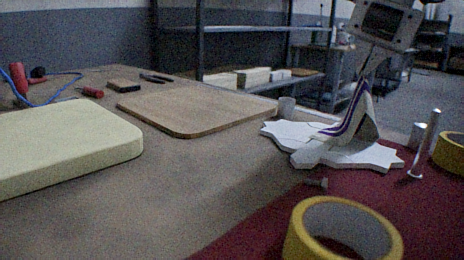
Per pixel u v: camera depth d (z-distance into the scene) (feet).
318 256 0.648
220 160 1.475
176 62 6.797
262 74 6.689
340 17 11.254
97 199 1.182
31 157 1.303
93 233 0.983
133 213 1.086
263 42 8.529
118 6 5.483
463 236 0.788
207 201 1.140
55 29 4.934
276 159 1.455
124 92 3.038
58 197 1.202
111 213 1.090
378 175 1.230
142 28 5.961
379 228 0.721
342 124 1.583
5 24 4.418
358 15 1.182
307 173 1.303
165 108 2.278
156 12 5.830
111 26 5.542
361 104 1.259
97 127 1.660
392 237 0.662
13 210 1.115
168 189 1.237
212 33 7.172
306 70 8.288
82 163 1.342
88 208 1.124
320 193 1.133
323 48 8.495
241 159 1.474
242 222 0.997
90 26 5.295
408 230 0.865
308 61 10.596
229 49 7.730
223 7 7.104
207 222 1.018
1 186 1.142
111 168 1.438
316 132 1.678
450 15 18.905
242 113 2.088
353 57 13.427
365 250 0.775
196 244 0.915
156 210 1.099
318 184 1.152
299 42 9.784
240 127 1.919
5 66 4.641
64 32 5.047
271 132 1.718
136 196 1.195
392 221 0.922
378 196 1.076
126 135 1.523
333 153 1.397
